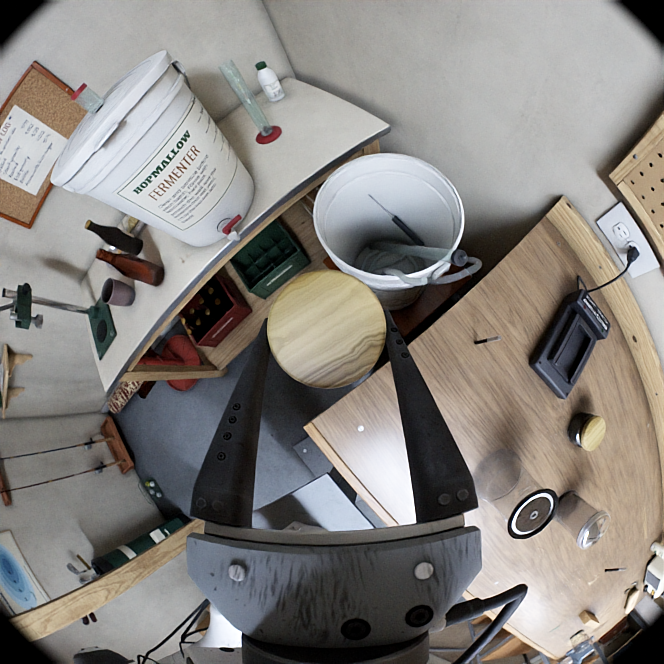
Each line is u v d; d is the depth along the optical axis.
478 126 0.377
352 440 0.415
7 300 0.471
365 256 0.936
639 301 0.251
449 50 0.251
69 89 0.215
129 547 0.853
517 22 0.104
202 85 0.549
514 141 0.331
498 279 0.395
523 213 0.460
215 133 0.410
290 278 1.324
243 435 0.097
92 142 0.195
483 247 0.720
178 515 1.397
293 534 0.072
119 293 0.609
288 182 0.612
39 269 0.565
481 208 0.592
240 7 0.324
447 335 0.404
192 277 0.636
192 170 0.395
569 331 0.313
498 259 0.687
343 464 0.414
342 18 0.310
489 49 0.191
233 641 0.170
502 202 0.500
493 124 0.340
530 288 0.380
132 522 1.178
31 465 0.703
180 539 0.800
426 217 0.668
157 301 0.657
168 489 1.475
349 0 0.240
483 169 0.473
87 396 1.348
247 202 0.604
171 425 1.512
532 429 0.351
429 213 0.639
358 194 0.640
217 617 0.202
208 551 0.056
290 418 1.357
